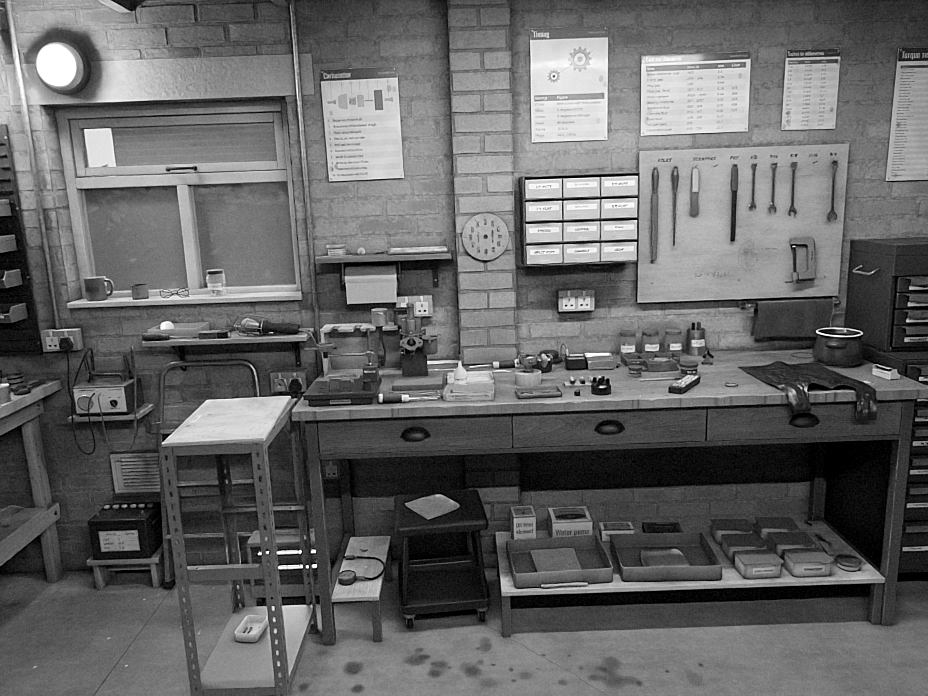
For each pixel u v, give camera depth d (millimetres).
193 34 2745
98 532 2967
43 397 2886
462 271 2825
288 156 2933
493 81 2680
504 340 2884
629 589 2565
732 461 3110
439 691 2339
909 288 2600
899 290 2601
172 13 2728
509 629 2600
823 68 2775
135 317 2969
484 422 2427
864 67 2782
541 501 3144
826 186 2841
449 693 2327
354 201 2876
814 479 3064
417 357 2674
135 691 2391
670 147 2840
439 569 2924
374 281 2811
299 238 2906
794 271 2879
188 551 3185
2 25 2734
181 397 3038
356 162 2838
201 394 3036
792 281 2883
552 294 2956
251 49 2756
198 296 2991
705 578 2580
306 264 2928
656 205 2834
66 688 2418
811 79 2783
